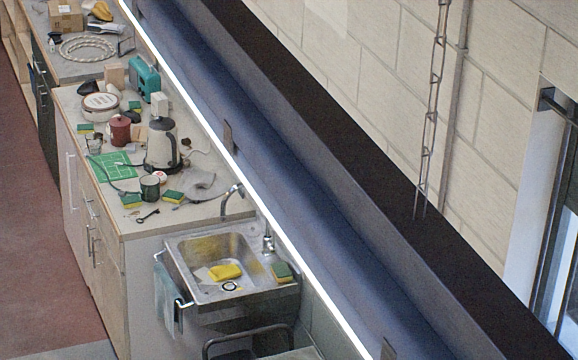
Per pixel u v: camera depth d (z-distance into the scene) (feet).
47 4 20.855
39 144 22.014
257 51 3.949
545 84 8.128
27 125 22.675
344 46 11.313
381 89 10.657
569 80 7.704
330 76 11.794
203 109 4.277
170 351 15.655
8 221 19.579
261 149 3.688
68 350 16.626
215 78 4.115
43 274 18.267
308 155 3.522
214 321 13.473
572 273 8.225
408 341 2.849
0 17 25.284
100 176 15.472
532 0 7.962
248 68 3.932
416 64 9.882
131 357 15.427
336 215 3.341
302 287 13.761
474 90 8.996
